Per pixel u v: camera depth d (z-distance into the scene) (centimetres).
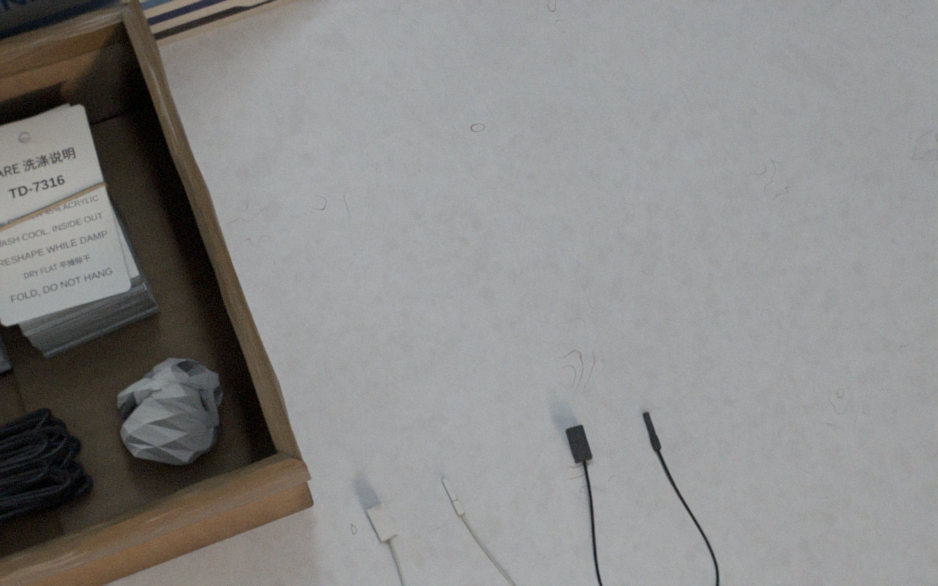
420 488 66.0
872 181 70.3
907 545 65.7
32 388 66.1
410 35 72.0
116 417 65.8
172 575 64.8
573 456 66.4
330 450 66.4
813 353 68.0
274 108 70.9
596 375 67.6
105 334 66.8
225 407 66.0
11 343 66.6
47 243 63.1
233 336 66.9
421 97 71.1
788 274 69.0
